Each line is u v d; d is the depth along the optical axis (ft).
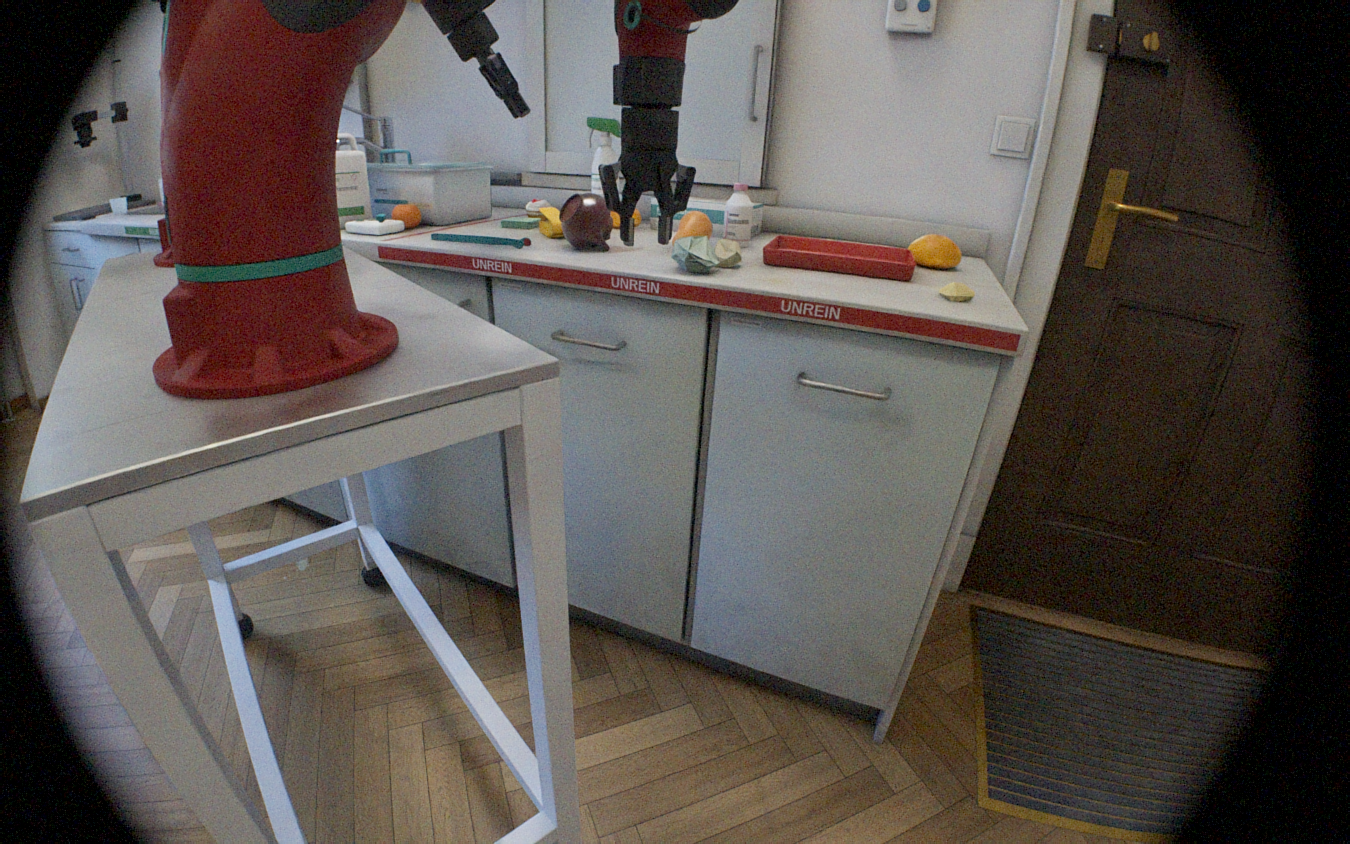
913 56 3.815
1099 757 3.613
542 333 3.491
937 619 4.893
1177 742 3.631
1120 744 3.687
